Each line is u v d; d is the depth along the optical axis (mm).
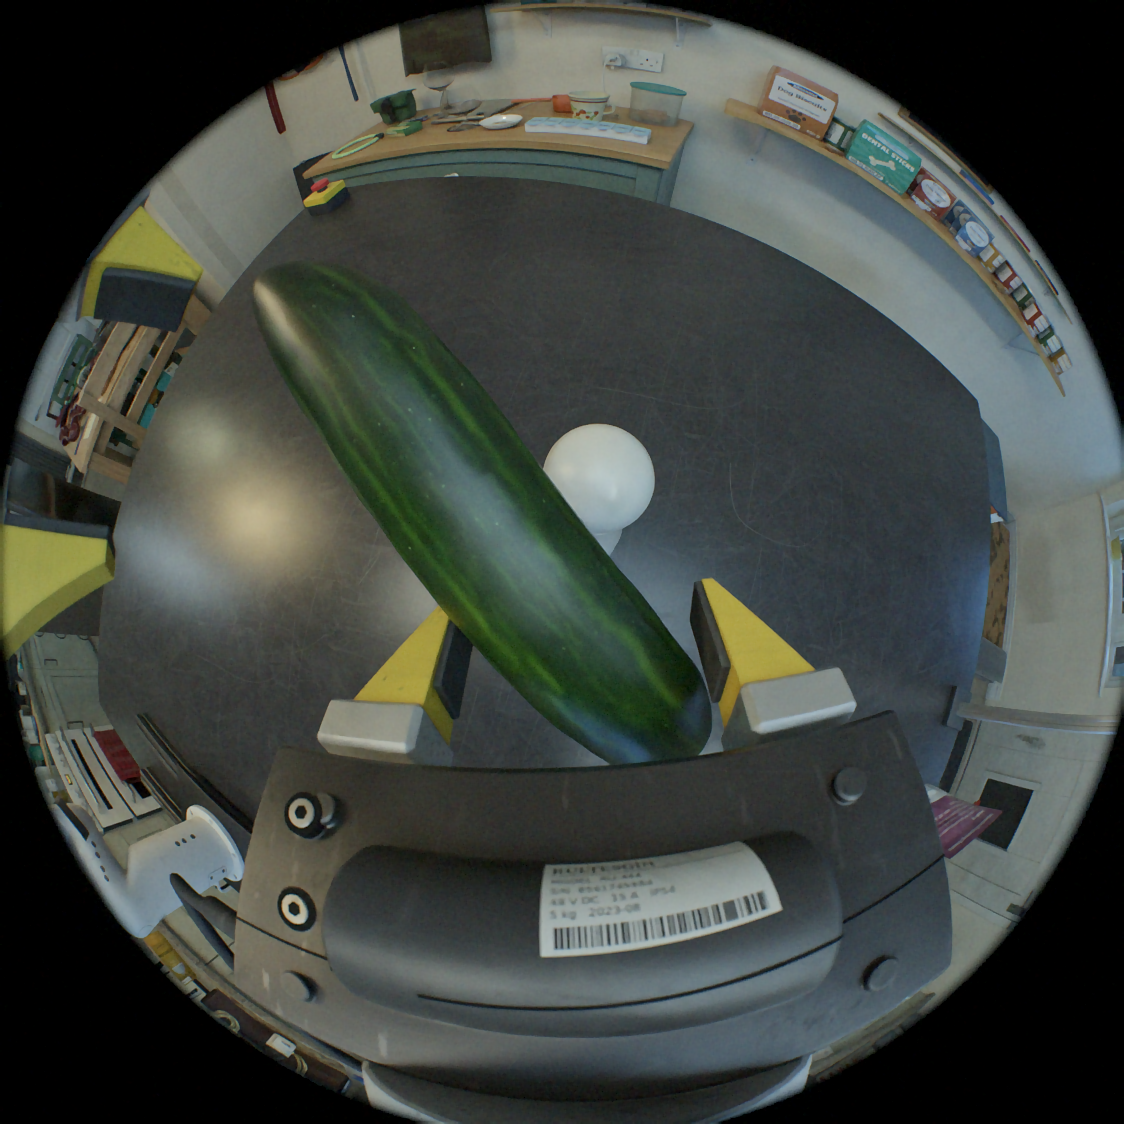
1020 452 799
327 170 451
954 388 434
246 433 405
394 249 441
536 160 482
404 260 437
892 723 51
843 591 389
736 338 423
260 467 399
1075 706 417
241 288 444
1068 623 617
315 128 434
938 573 393
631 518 205
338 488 396
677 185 726
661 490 398
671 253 441
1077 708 395
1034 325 247
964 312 547
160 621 374
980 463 418
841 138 260
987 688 1143
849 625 385
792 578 390
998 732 952
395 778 56
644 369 415
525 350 416
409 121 446
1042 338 252
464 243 440
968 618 387
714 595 97
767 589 388
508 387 410
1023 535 1067
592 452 192
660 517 395
